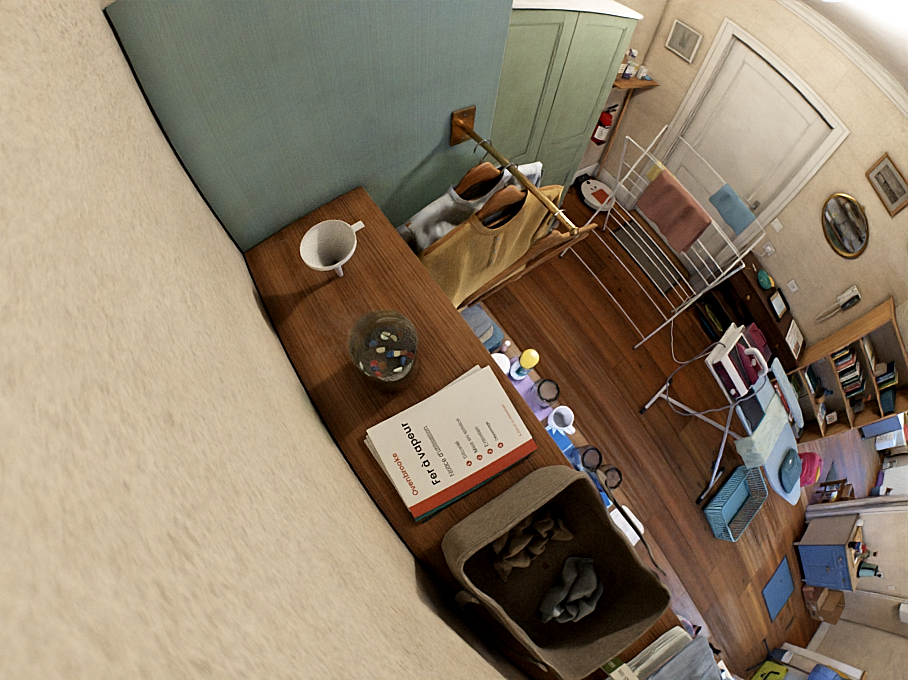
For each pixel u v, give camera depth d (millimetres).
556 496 512
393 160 686
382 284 617
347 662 127
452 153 773
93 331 97
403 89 531
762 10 621
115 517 64
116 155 153
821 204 1138
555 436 1351
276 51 326
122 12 103
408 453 517
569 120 1296
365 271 624
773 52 786
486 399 550
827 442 2247
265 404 320
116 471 79
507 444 529
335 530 279
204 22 204
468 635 371
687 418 2312
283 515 207
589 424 2274
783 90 950
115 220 144
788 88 902
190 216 349
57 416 55
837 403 1485
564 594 419
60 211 77
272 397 357
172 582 71
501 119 1089
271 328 563
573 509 502
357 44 394
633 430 2271
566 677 291
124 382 112
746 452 1426
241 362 316
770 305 1768
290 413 390
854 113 539
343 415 541
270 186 544
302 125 478
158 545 78
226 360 276
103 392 92
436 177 820
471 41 493
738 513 2016
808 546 1591
